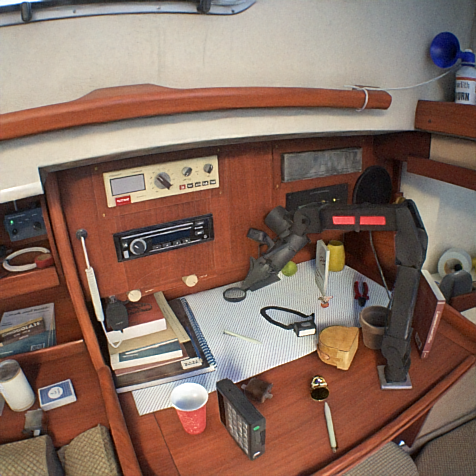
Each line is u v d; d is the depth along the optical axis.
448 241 1.156
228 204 0.855
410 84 0.715
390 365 0.724
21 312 1.010
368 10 0.557
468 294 0.955
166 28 0.432
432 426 0.916
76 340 0.854
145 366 0.837
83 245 0.678
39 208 0.927
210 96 0.467
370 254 1.324
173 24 0.433
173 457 0.607
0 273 0.782
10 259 0.865
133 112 0.430
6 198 0.444
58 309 1.065
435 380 0.740
